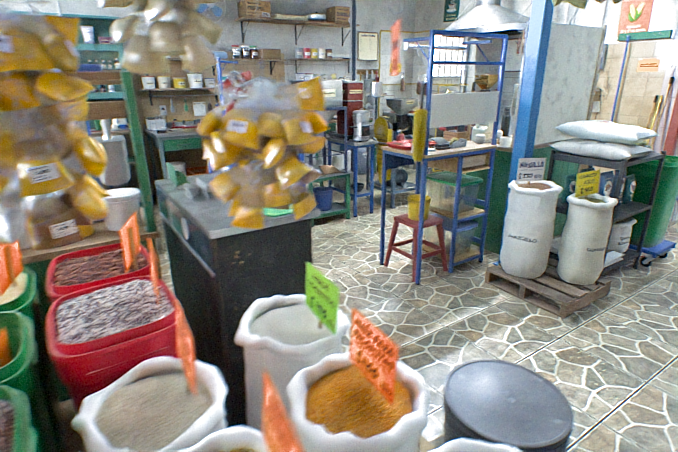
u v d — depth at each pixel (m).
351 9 4.452
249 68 5.698
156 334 1.170
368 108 6.239
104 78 1.690
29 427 0.866
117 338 1.124
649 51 4.385
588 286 2.785
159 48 1.100
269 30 5.706
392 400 0.974
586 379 2.107
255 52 5.516
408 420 0.941
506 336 2.459
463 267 3.342
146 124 5.153
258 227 1.530
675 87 4.261
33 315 1.367
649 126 4.511
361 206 4.922
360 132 4.289
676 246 3.705
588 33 3.405
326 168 4.328
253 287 1.611
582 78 3.534
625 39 4.527
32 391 1.067
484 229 3.327
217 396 1.013
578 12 4.882
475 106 2.892
